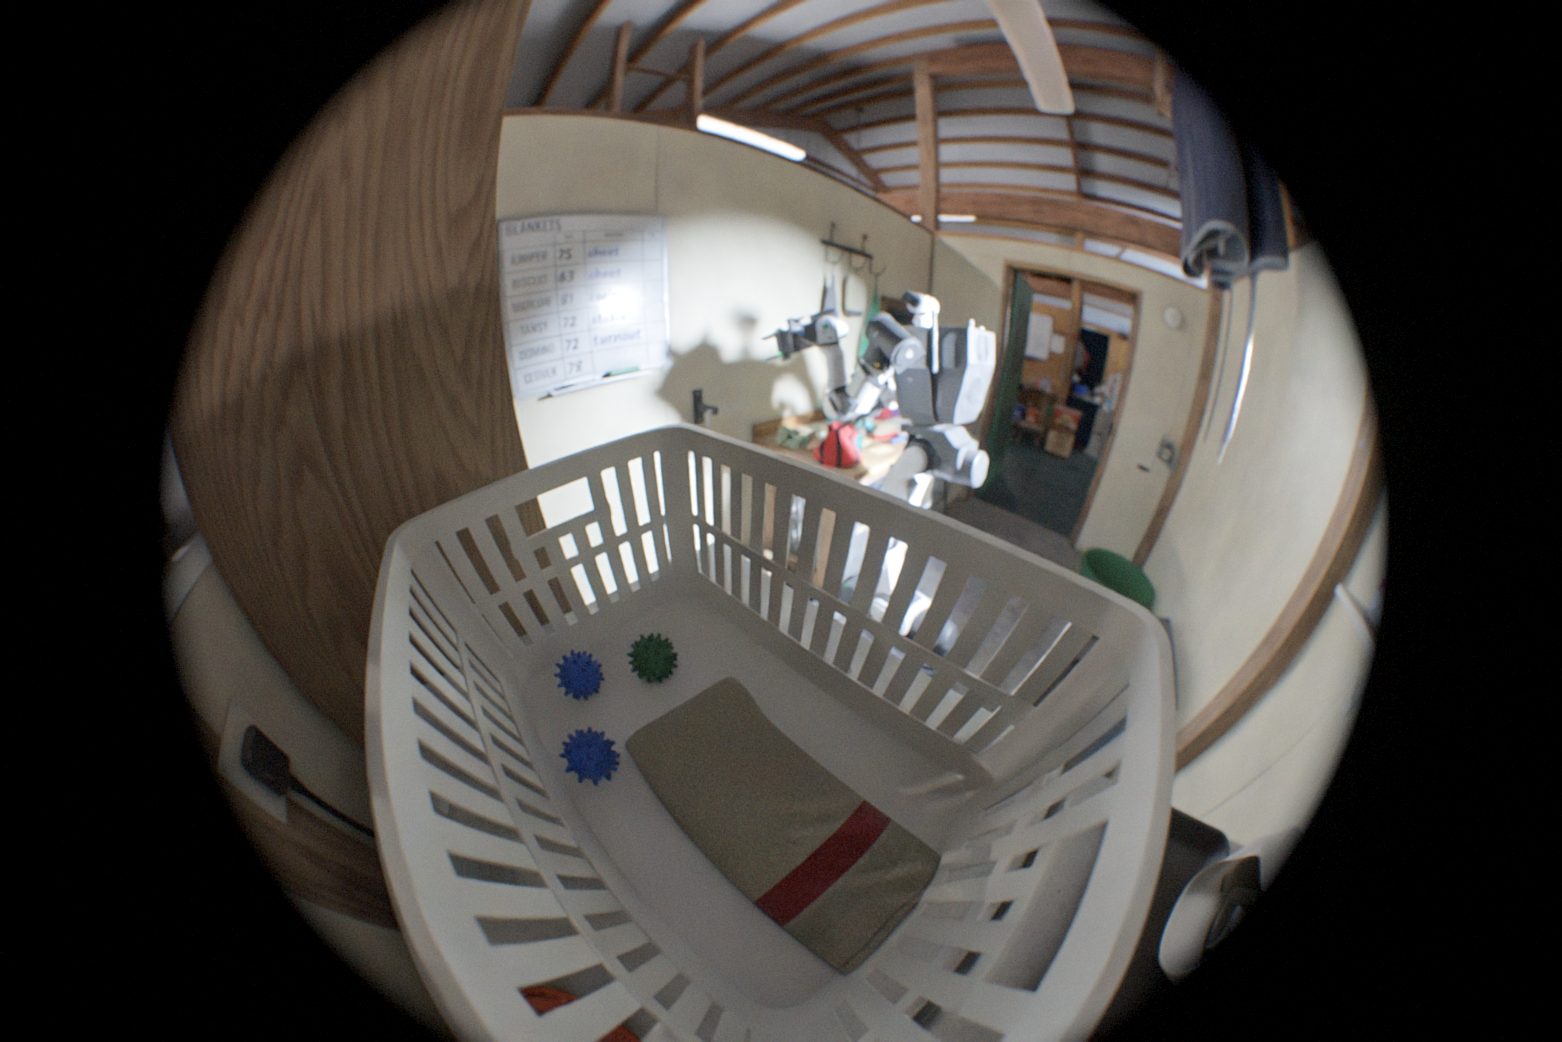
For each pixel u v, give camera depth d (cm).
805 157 372.2
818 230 147.2
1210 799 26.2
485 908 6.5
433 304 24.8
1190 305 98.6
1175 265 253.3
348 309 16.5
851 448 148.2
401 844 5.3
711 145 91.8
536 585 38.9
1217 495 85.2
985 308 217.0
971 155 323.6
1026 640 23.6
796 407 190.4
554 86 104.0
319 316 13.6
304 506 18.8
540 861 13.8
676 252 109.4
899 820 27.0
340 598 24.9
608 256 93.0
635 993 7.2
